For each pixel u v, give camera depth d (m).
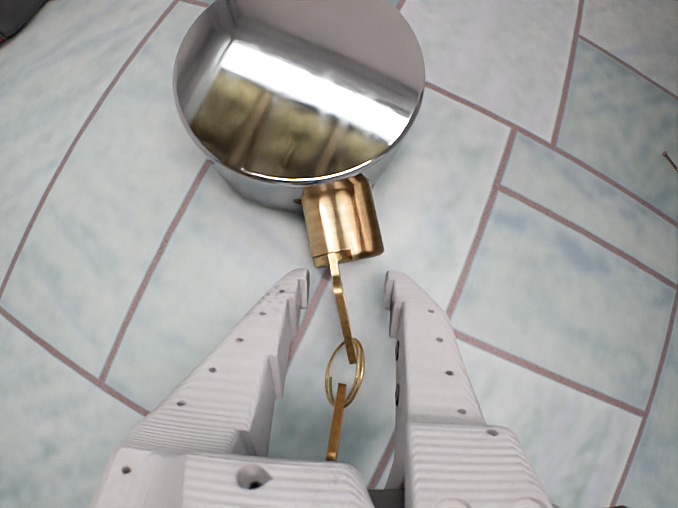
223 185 0.126
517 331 0.121
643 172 0.136
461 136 0.133
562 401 0.117
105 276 0.118
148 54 0.135
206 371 0.070
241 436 0.059
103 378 0.112
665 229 0.131
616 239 0.129
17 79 0.131
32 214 0.121
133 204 0.123
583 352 0.120
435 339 0.081
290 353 0.117
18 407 0.107
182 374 0.114
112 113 0.129
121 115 0.129
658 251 0.129
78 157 0.126
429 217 0.127
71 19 0.138
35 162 0.125
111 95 0.131
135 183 0.125
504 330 0.121
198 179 0.126
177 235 0.122
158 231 0.122
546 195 0.131
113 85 0.132
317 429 0.113
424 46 0.140
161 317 0.117
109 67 0.133
